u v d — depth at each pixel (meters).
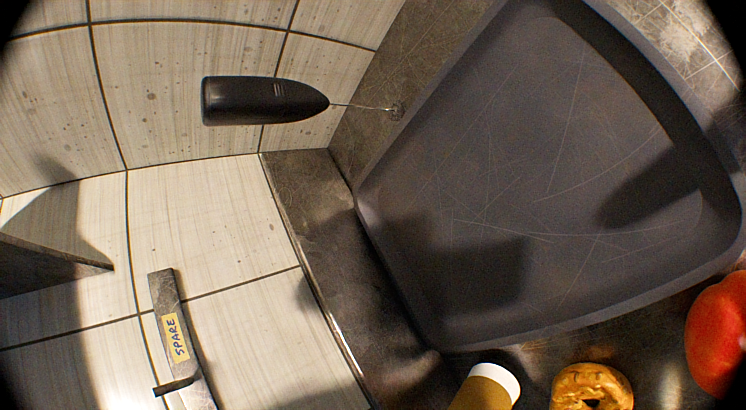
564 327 0.163
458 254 0.260
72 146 0.170
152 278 0.203
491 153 0.209
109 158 0.218
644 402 0.112
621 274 0.135
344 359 0.268
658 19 0.075
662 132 0.098
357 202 0.357
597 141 0.137
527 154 0.183
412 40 0.245
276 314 0.262
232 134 0.312
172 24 0.154
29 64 0.082
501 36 0.167
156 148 0.255
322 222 0.339
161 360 0.177
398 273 0.327
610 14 0.092
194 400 0.166
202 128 0.275
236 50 0.215
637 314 0.127
